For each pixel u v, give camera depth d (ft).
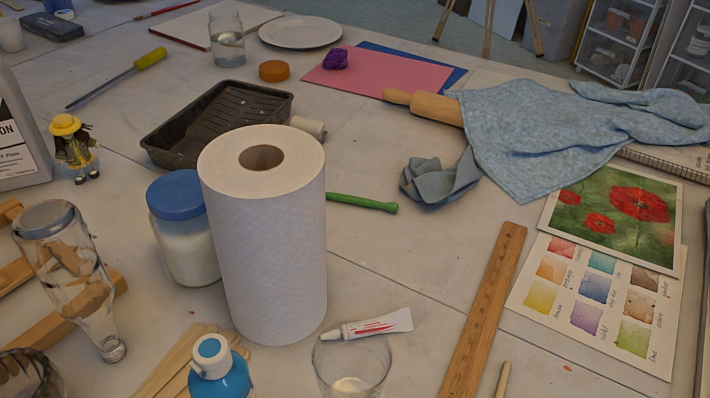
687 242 2.356
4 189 2.539
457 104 3.049
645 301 2.067
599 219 2.461
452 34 10.612
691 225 2.453
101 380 1.748
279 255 1.560
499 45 10.200
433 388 1.753
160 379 1.741
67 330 1.879
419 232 2.384
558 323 1.975
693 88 7.946
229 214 1.455
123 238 2.311
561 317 1.998
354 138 3.017
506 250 2.269
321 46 4.104
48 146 2.896
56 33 4.050
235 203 1.415
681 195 2.627
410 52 4.039
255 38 4.212
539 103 3.318
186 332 1.905
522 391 1.748
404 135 3.053
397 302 2.051
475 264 2.225
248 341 1.891
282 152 1.578
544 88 3.430
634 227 2.420
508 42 10.339
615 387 1.763
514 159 2.850
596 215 2.485
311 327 1.900
